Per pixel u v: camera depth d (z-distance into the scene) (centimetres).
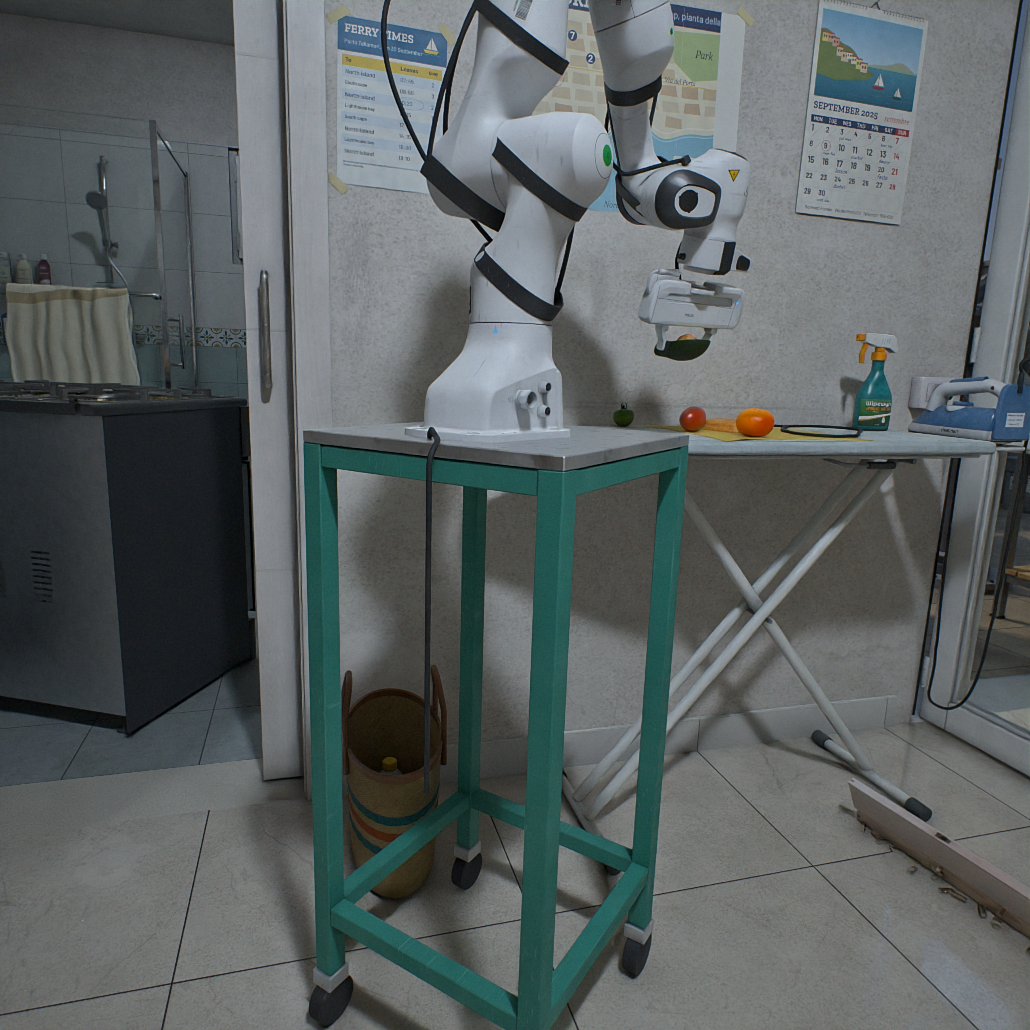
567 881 140.7
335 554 95.7
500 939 125.8
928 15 168.6
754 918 132.6
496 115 88.6
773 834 157.2
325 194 140.5
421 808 130.9
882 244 177.2
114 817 155.8
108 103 369.7
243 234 146.2
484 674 171.0
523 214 86.2
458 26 142.0
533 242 87.8
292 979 116.3
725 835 156.3
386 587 160.4
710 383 172.0
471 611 126.4
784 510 184.8
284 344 152.4
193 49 375.0
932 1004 115.4
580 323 160.5
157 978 115.7
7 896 132.2
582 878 141.6
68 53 361.1
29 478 179.0
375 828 130.2
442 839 152.0
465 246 150.6
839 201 171.1
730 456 133.3
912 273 181.2
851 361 181.4
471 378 86.6
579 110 151.3
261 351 151.4
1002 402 151.8
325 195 140.5
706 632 185.6
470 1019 110.2
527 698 175.4
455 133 89.6
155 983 114.8
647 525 175.0
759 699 194.5
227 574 222.8
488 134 87.5
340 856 104.5
